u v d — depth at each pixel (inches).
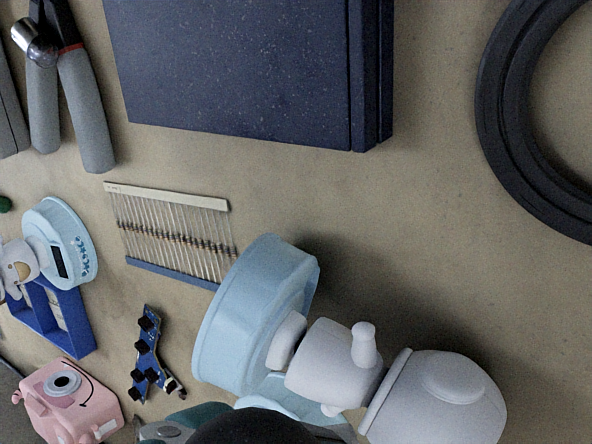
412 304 9.73
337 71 8.03
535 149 7.02
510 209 7.77
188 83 10.38
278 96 9.00
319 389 9.56
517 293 8.25
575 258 7.44
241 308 9.50
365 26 7.48
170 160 12.92
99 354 21.75
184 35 9.91
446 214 8.51
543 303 8.03
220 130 10.32
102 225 16.78
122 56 11.44
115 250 16.90
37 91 14.67
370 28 7.54
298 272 9.66
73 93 13.41
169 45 10.30
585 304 7.61
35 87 14.63
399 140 8.53
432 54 7.61
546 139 7.06
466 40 7.22
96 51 13.11
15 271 17.87
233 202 11.97
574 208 6.92
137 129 13.31
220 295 9.60
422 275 9.31
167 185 13.44
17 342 29.72
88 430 21.91
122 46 11.30
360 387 9.31
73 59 13.09
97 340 21.24
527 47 6.52
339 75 8.03
